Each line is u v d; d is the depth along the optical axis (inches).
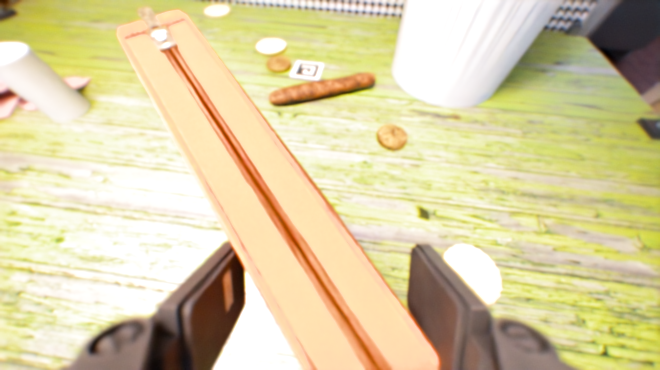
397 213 14.97
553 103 21.57
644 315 12.10
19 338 10.92
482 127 19.57
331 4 30.25
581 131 19.59
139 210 14.64
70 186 15.47
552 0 14.11
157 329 2.32
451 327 2.54
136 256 13.10
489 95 20.95
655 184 16.75
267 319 11.58
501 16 14.49
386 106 20.75
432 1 15.75
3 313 11.45
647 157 18.16
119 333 2.07
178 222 14.27
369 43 26.79
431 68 18.74
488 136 19.00
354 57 25.07
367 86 21.33
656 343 11.43
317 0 30.07
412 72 20.26
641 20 68.43
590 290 12.70
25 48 15.69
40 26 27.08
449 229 14.45
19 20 27.74
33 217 14.22
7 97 19.92
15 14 28.40
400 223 14.59
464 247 13.49
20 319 11.33
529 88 22.76
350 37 27.46
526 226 14.69
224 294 3.07
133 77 22.17
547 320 11.86
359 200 15.43
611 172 17.25
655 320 11.98
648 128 19.47
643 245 14.19
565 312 12.08
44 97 17.01
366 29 28.65
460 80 18.56
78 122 18.73
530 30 15.59
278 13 30.49
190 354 2.36
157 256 13.13
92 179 15.81
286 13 30.55
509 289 12.63
